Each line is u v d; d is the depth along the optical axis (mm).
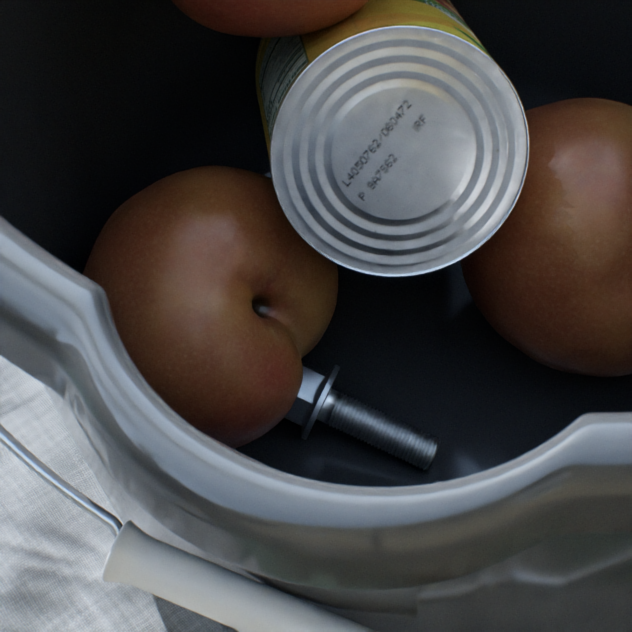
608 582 412
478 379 589
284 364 526
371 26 493
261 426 529
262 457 570
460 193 510
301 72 492
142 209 529
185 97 607
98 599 545
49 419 582
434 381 588
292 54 519
